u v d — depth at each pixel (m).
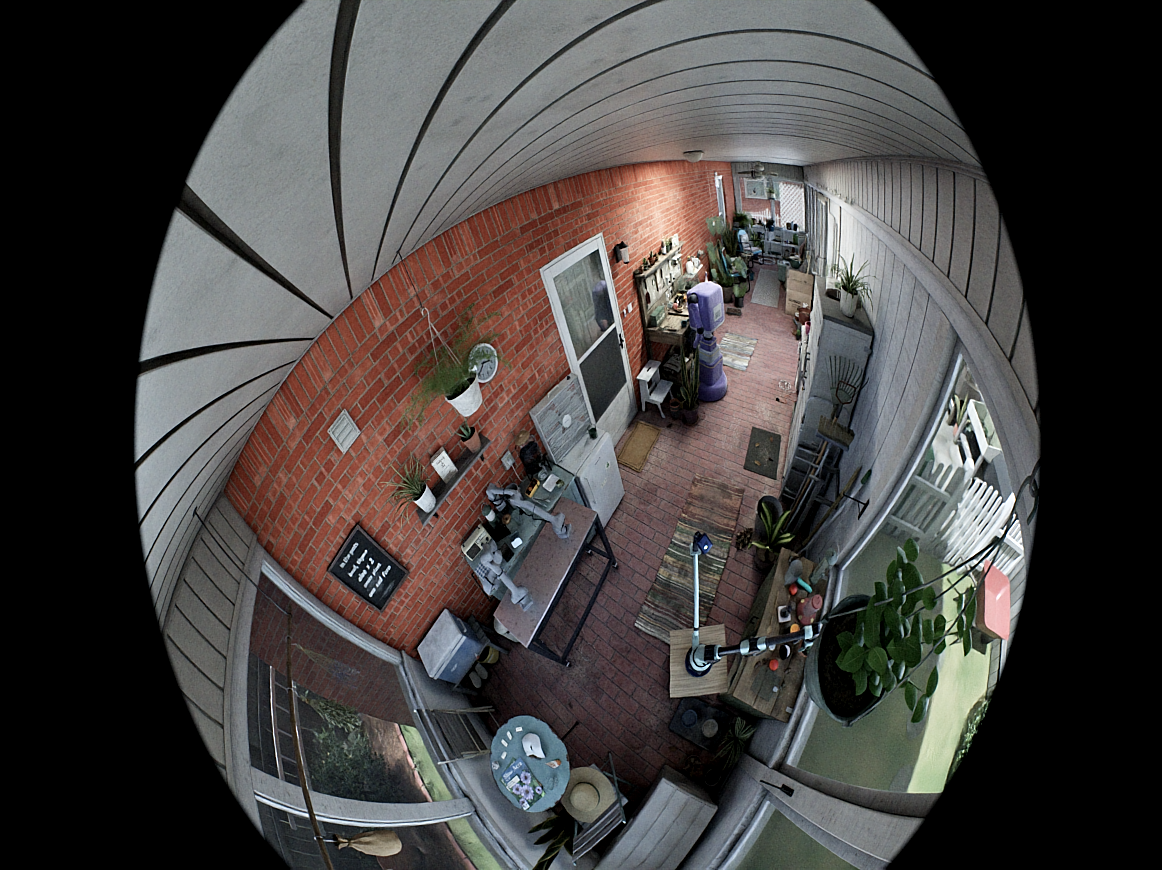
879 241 0.714
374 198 0.305
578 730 1.664
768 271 5.708
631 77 0.299
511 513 2.211
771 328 4.096
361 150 0.154
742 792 0.731
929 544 0.306
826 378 1.410
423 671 1.716
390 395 1.358
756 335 4.095
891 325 0.705
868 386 1.065
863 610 0.230
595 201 2.240
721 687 1.125
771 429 2.857
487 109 0.271
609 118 0.564
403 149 0.232
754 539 2.197
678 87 0.357
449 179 0.523
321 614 0.990
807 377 1.761
